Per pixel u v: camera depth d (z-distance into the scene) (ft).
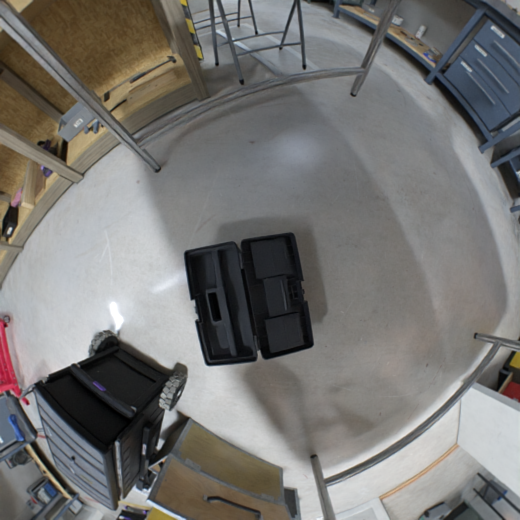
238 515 0.847
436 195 2.459
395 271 2.369
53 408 0.722
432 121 2.627
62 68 0.498
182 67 2.282
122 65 2.028
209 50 2.967
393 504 1.642
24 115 1.259
